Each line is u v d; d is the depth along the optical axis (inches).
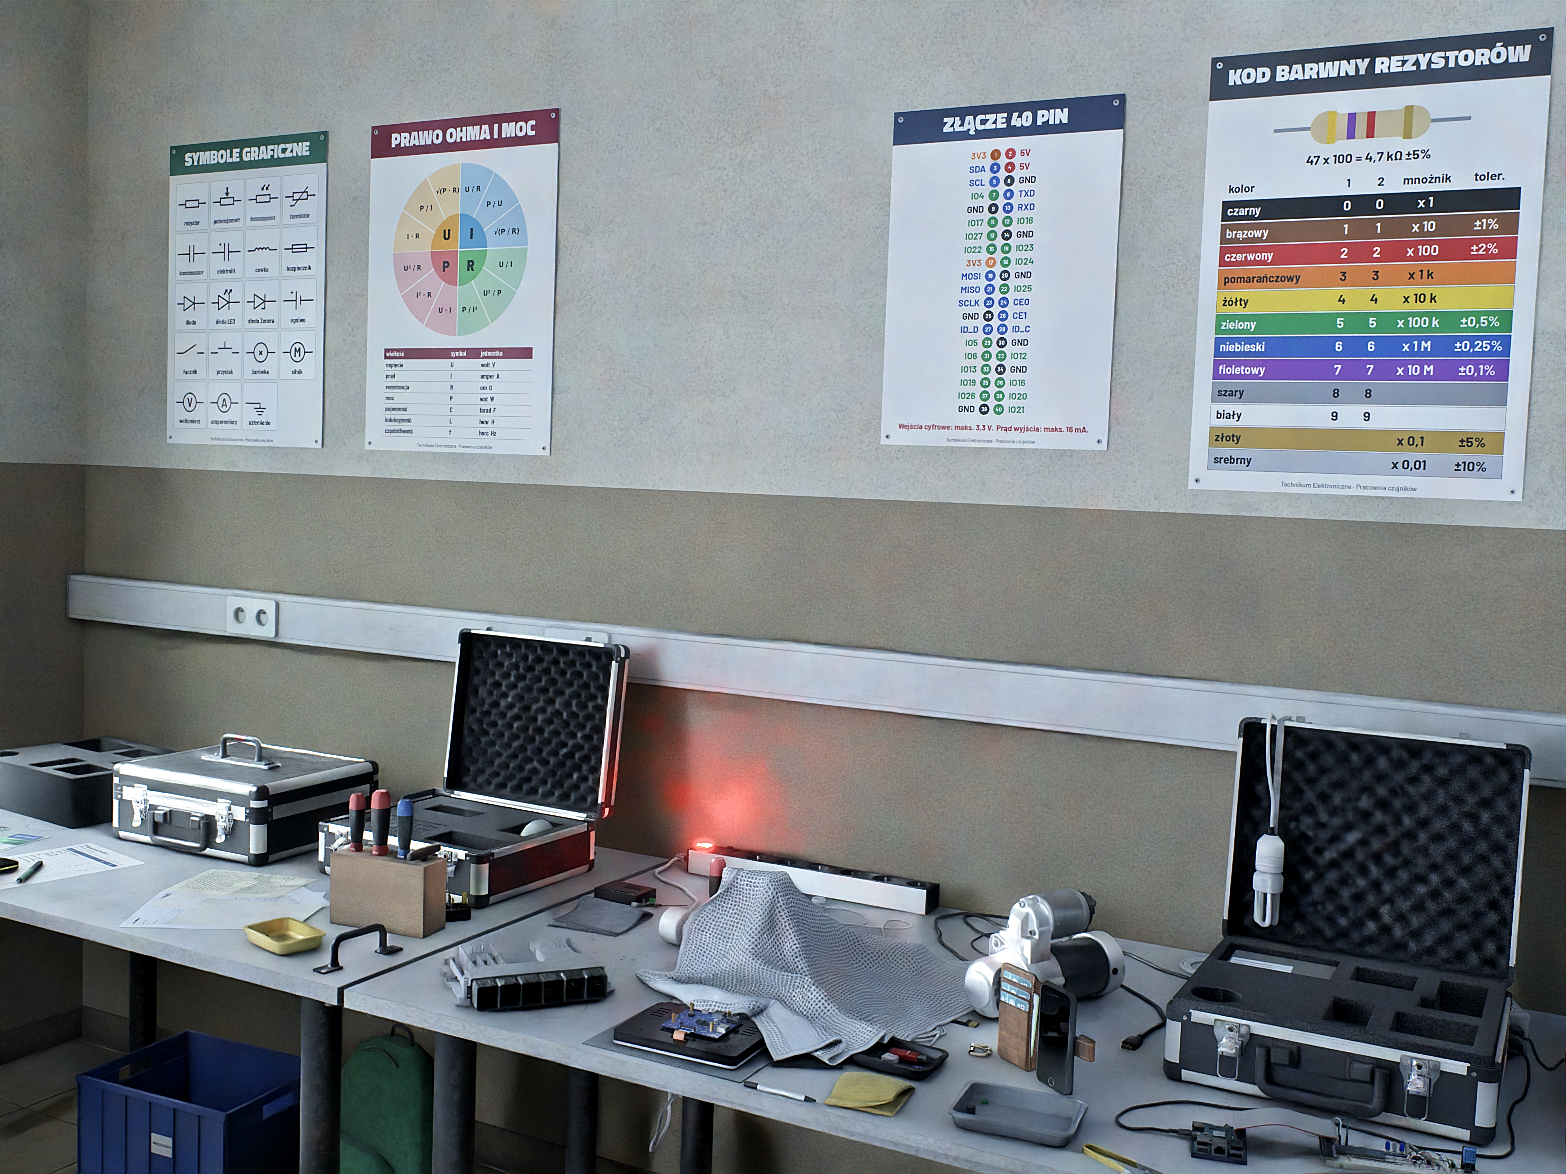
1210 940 99.59
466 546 126.99
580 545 121.59
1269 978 79.90
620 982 88.35
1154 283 99.42
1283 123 95.02
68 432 146.85
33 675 145.21
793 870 108.71
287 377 135.34
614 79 118.17
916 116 106.42
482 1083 128.76
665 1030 78.78
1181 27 97.87
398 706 131.24
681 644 115.03
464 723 121.20
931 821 108.47
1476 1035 72.48
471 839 107.45
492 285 124.28
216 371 139.44
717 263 114.61
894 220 107.54
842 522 110.71
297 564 136.05
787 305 112.02
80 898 100.69
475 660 120.99
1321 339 94.54
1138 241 99.78
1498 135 89.40
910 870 109.40
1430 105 91.04
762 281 112.90
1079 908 86.50
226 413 139.07
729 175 113.80
